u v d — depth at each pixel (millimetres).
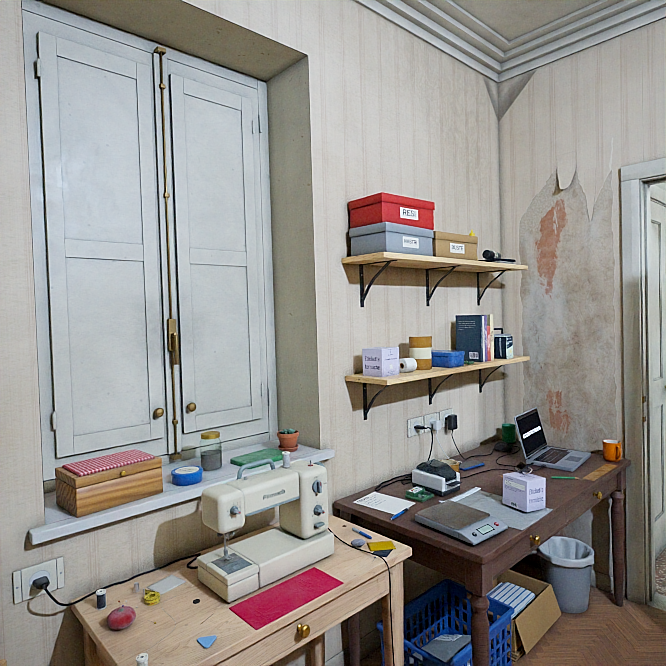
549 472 2342
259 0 1832
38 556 1345
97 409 1704
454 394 2684
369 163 2233
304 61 2008
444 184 2624
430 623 2234
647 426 2525
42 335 1602
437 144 2582
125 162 1769
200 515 1670
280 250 2174
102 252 1710
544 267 2833
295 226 2091
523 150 2896
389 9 2304
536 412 2721
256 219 2159
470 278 2793
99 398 1708
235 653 1223
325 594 1375
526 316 2922
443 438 2615
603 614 2449
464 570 1655
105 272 1722
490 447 2801
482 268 2584
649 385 2515
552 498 2020
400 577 1629
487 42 2732
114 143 1743
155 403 1836
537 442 2624
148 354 1818
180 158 1903
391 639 1620
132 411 1785
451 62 2669
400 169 2379
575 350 2726
